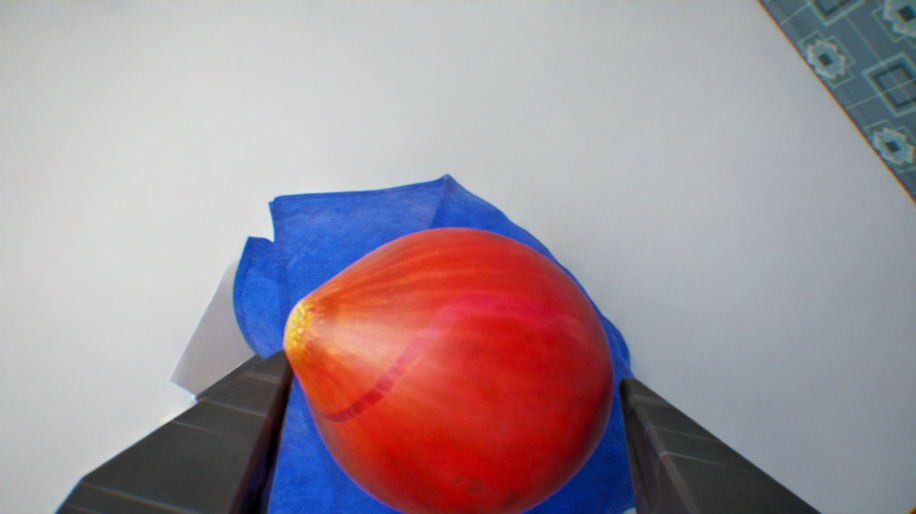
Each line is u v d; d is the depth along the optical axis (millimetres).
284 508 279
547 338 142
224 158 391
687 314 412
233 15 396
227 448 124
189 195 388
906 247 428
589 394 149
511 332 139
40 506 371
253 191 391
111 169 385
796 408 415
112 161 385
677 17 422
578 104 413
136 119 388
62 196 381
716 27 424
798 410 415
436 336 136
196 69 392
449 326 137
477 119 406
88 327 378
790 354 417
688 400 409
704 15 424
